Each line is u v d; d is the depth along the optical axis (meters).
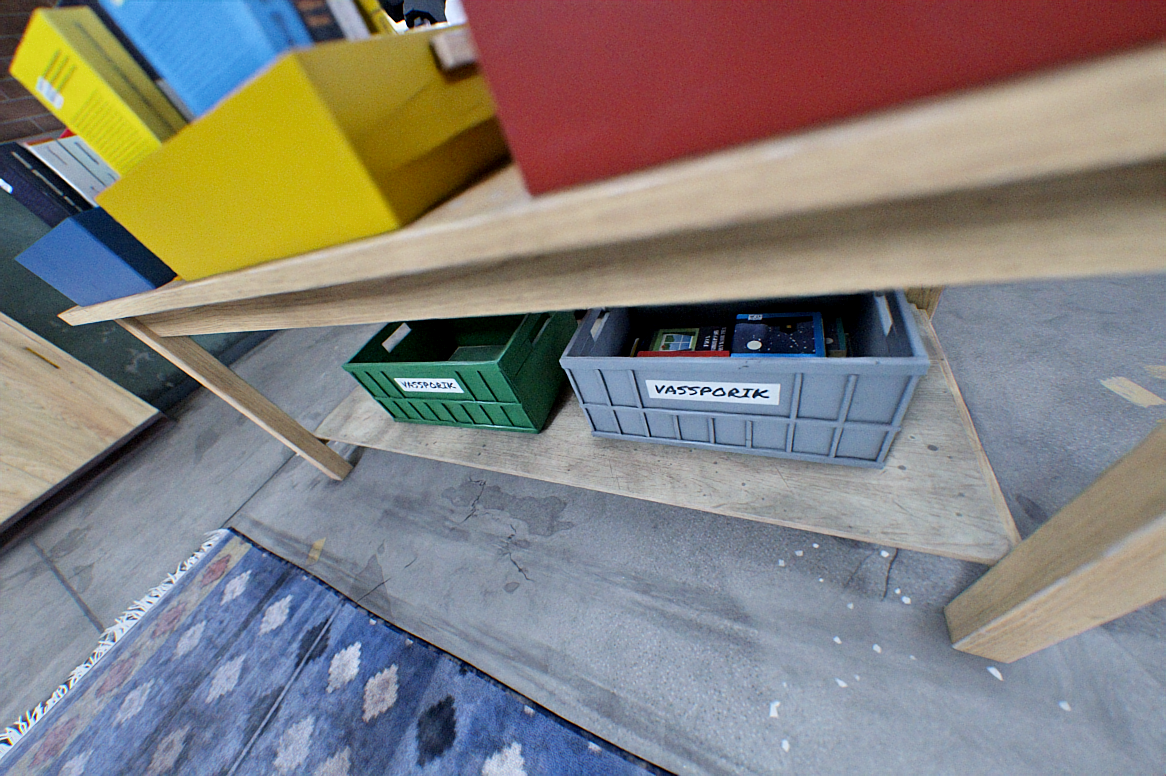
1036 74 0.128
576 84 0.177
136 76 0.320
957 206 0.200
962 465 0.547
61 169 0.487
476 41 0.179
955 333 0.943
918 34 0.130
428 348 1.164
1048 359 0.820
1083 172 0.175
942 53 0.132
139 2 0.242
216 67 0.257
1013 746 0.474
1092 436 0.690
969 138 0.135
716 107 0.165
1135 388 0.724
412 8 0.662
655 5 0.148
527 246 0.238
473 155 0.350
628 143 0.187
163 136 0.335
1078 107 0.121
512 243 0.240
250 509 1.333
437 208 0.305
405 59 0.282
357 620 0.883
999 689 0.510
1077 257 0.198
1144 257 0.189
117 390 1.907
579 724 0.622
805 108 0.155
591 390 0.690
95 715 0.919
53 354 1.731
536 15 0.164
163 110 0.335
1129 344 0.789
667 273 0.290
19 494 1.672
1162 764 0.433
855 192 0.158
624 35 0.158
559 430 0.859
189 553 1.262
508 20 0.168
